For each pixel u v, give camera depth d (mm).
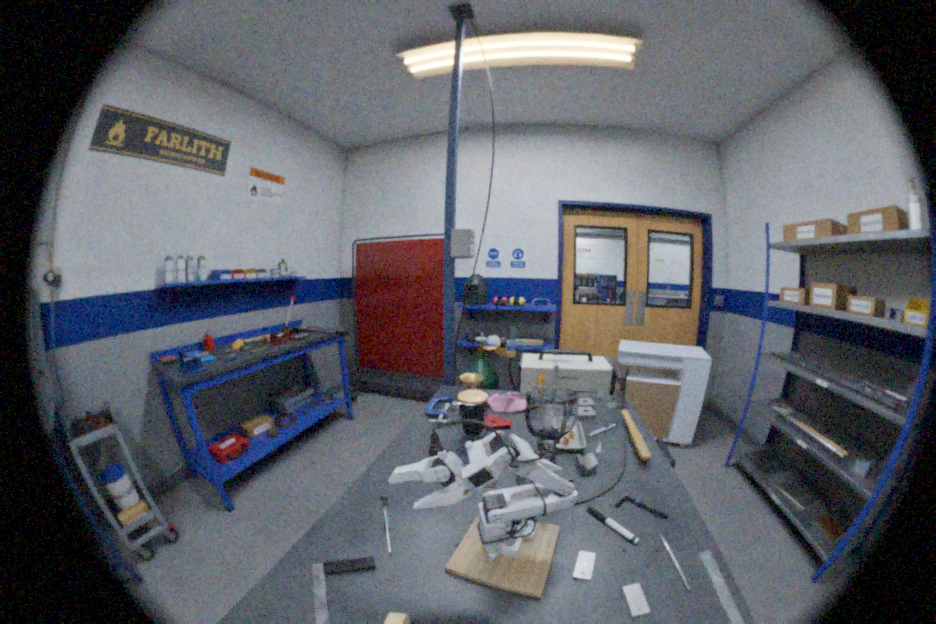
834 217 788
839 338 804
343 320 2995
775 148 1195
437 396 1077
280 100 1499
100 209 473
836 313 660
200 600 325
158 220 898
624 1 749
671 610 199
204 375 956
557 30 1087
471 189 2543
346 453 1799
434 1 875
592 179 2319
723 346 2193
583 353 1217
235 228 1539
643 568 299
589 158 2294
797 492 749
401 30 1080
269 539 862
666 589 242
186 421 1102
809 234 861
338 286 2906
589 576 305
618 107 1840
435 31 1123
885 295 450
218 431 1356
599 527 420
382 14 919
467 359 2760
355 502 475
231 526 829
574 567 333
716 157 2002
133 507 402
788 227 1027
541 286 2538
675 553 310
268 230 1872
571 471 614
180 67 627
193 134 970
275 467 1449
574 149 2309
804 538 521
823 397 876
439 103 1983
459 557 357
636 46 1040
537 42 1159
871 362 531
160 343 978
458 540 407
